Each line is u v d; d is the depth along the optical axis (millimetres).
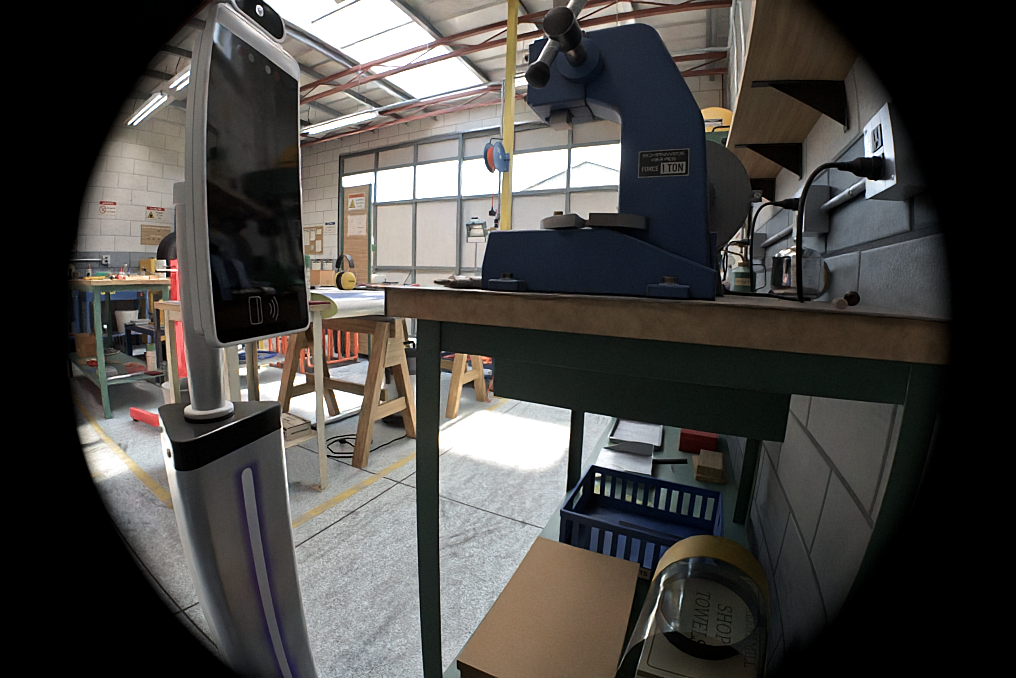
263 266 370
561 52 435
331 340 4250
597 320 392
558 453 2061
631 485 1386
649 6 2827
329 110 4884
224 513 362
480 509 1519
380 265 5841
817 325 309
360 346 4262
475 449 2076
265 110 366
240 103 330
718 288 668
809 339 313
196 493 331
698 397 574
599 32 431
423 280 5517
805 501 748
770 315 325
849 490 548
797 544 742
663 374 399
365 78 3651
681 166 409
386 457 1936
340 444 2056
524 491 1668
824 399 724
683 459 1444
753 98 755
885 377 310
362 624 930
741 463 1593
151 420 1996
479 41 3478
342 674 770
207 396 380
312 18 3154
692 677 488
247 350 1748
